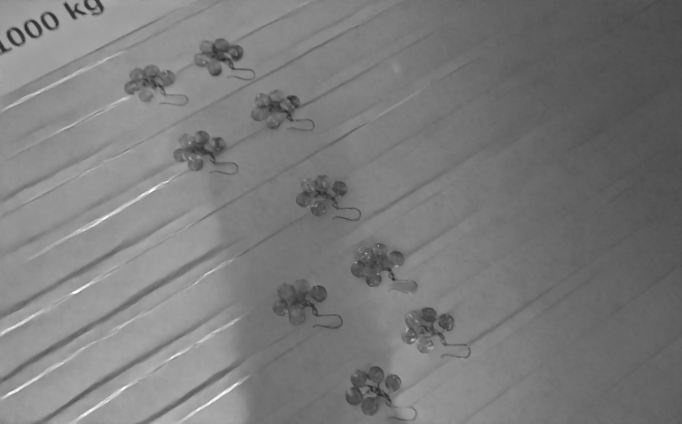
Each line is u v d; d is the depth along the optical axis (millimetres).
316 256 673
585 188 715
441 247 684
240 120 717
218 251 671
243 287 661
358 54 750
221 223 680
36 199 677
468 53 758
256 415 624
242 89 728
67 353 630
